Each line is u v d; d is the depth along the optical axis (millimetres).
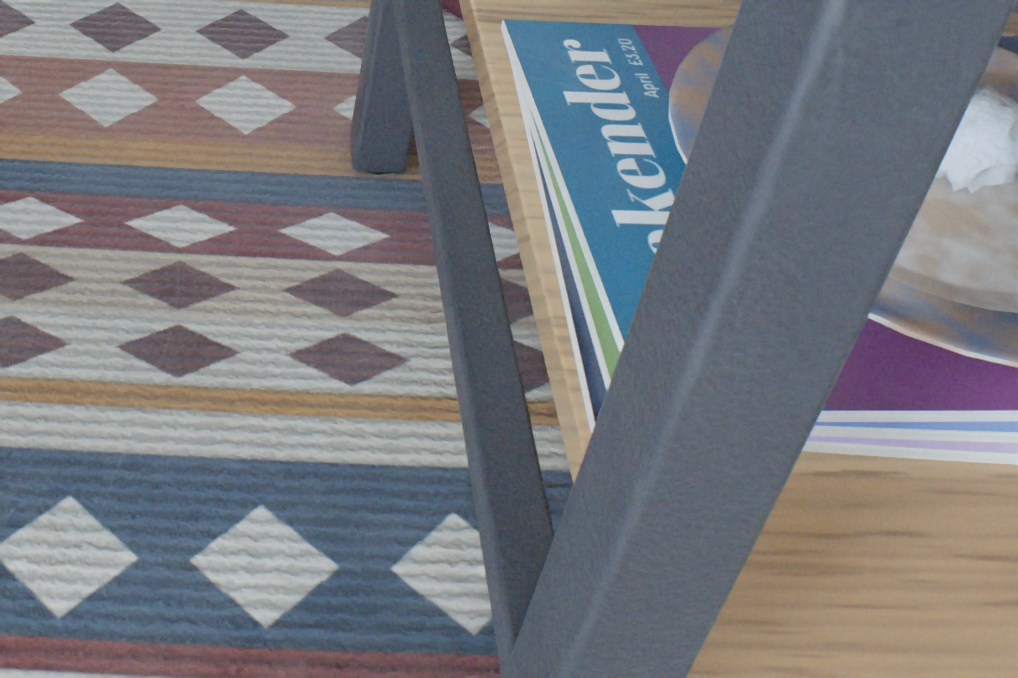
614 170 489
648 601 281
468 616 514
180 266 669
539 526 395
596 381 417
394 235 697
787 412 246
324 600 517
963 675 341
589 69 543
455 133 554
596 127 511
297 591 520
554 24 570
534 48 554
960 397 404
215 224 696
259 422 590
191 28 847
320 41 843
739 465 255
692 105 497
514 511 400
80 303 644
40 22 843
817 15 201
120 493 554
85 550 530
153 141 751
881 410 398
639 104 525
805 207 219
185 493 556
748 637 349
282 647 500
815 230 221
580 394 419
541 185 498
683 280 247
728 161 230
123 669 488
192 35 841
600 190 479
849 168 214
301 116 777
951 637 351
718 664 343
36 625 501
